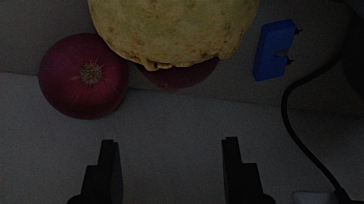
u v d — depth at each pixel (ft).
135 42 1.281
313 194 1.925
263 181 1.911
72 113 1.590
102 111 1.590
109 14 1.297
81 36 1.624
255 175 0.826
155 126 1.886
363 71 1.698
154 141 1.830
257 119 2.166
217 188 1.792
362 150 2.318
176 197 1.689
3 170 1.499
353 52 1.718
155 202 1.640
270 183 1.919
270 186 1.907
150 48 1.275
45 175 1.545
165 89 1.643
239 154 0.834
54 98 1.580
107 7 1.294
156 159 1.773
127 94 1.948
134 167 1.707
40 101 1.746
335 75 2.213
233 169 0.803
